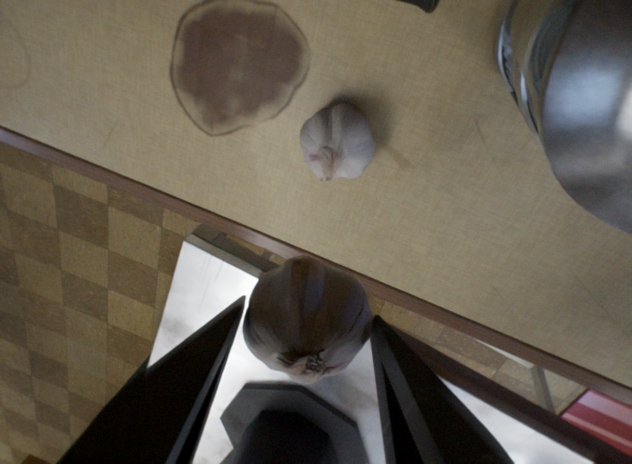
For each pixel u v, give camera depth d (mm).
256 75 283
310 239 338
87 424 2515
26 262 1930
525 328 322
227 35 276
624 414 1423
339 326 139
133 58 304
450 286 323
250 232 351
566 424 476
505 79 209
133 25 292
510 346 334
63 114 345
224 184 335
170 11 280
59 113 346
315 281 143
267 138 304
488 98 252
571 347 319
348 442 536
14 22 317
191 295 499
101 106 331
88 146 354
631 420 1427
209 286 483
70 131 352
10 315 2170
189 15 278
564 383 1437
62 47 316
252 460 497
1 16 317
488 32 236
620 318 298
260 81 284
